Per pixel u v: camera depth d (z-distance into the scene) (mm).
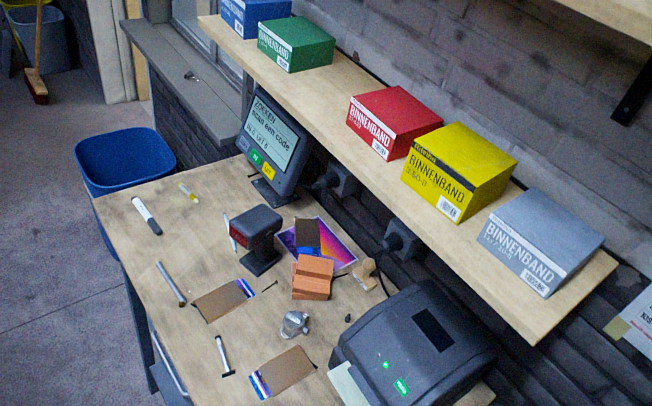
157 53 1701
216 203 1164
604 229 649
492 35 694
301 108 789
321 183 1036
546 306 560
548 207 617
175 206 1131
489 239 604
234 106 1536
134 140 2150
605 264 636
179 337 884
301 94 823
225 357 859
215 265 1023
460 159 628
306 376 871
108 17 2713
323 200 1239
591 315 707
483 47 711
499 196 707
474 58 730
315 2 1003
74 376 1759
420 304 839
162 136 2254
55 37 3053
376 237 1093
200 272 1002
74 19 3020
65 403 1684
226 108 1519
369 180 684
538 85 662
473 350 785
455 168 610
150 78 2112
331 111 799
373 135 725
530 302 560
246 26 923
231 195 1195
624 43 557
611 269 631
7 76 3040
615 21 365
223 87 1611
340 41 977
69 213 2329
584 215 666
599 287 685
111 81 2965
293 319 923
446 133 672
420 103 766
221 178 1236
